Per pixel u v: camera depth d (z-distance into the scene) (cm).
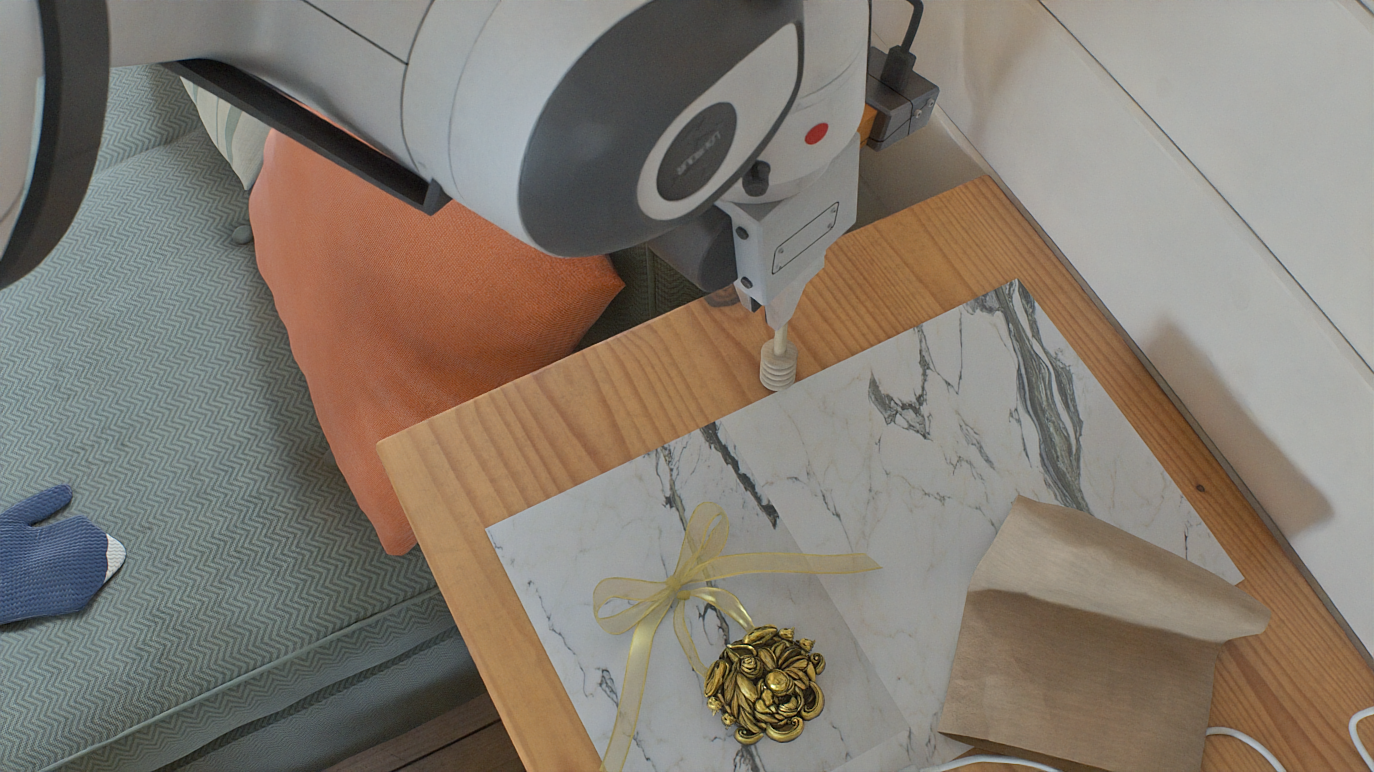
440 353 83.9
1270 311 55.8
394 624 101.0
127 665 95.9
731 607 60.6
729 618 60.4
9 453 105.0
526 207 31.3
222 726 99.3
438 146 31.8
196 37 31.9
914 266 70.9
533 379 67.2
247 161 116.5
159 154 122.0
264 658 97.8
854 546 62.2
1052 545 56.0
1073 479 64.0
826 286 70.2
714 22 30.4
